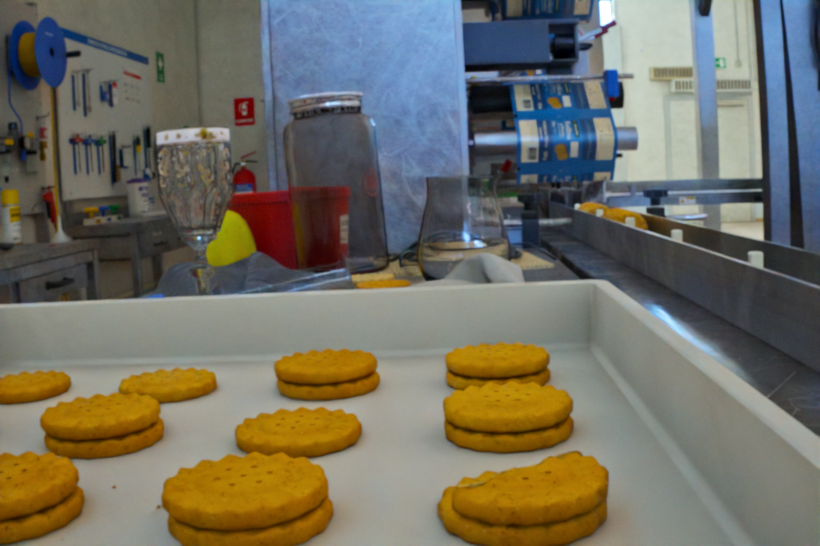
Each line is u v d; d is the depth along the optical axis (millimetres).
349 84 1635
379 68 1628
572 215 1379
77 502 270
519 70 1826
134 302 518
